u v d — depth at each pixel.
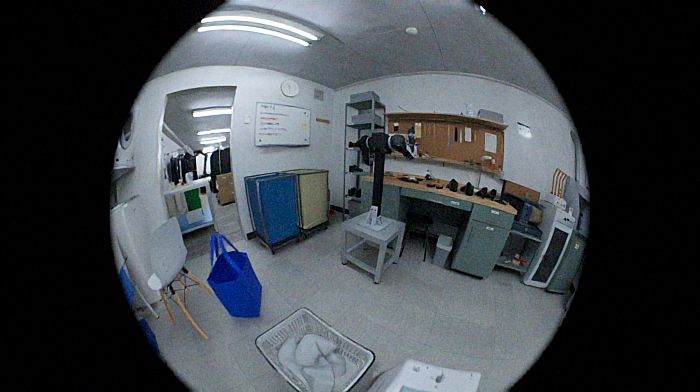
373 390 0.278
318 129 2.259
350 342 0.504
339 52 1.070
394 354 0.585
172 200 1.876
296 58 1.098
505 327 0.425
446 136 1.413
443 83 1.172
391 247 1.712
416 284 1.168
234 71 0.867
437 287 1.094
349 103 1.734
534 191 0.759
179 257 0.464
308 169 2.126
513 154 0.900
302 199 1.678
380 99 1.790
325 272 1.340
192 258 1.097
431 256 1.552
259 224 1.528
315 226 1.926
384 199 1.520
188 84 0.458
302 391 0.236
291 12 0.317
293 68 1.323
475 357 0.355
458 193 1.069
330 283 1.208
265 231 1.362
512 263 0.908
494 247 0.877
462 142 1.308
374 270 1.197
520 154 0.823
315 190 1.772
